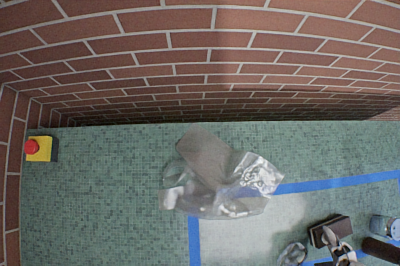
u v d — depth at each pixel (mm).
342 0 294
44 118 708
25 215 445
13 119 544
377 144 528
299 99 825
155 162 494
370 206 486
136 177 484
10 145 528
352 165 511
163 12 337
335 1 299
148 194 477
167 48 451
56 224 447
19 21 290
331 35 398
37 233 438
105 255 438
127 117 967
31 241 431
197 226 464
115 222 458
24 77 486
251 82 656
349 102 866
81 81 563
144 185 481
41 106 689
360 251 457
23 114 591
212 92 729
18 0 247
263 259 451
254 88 705
